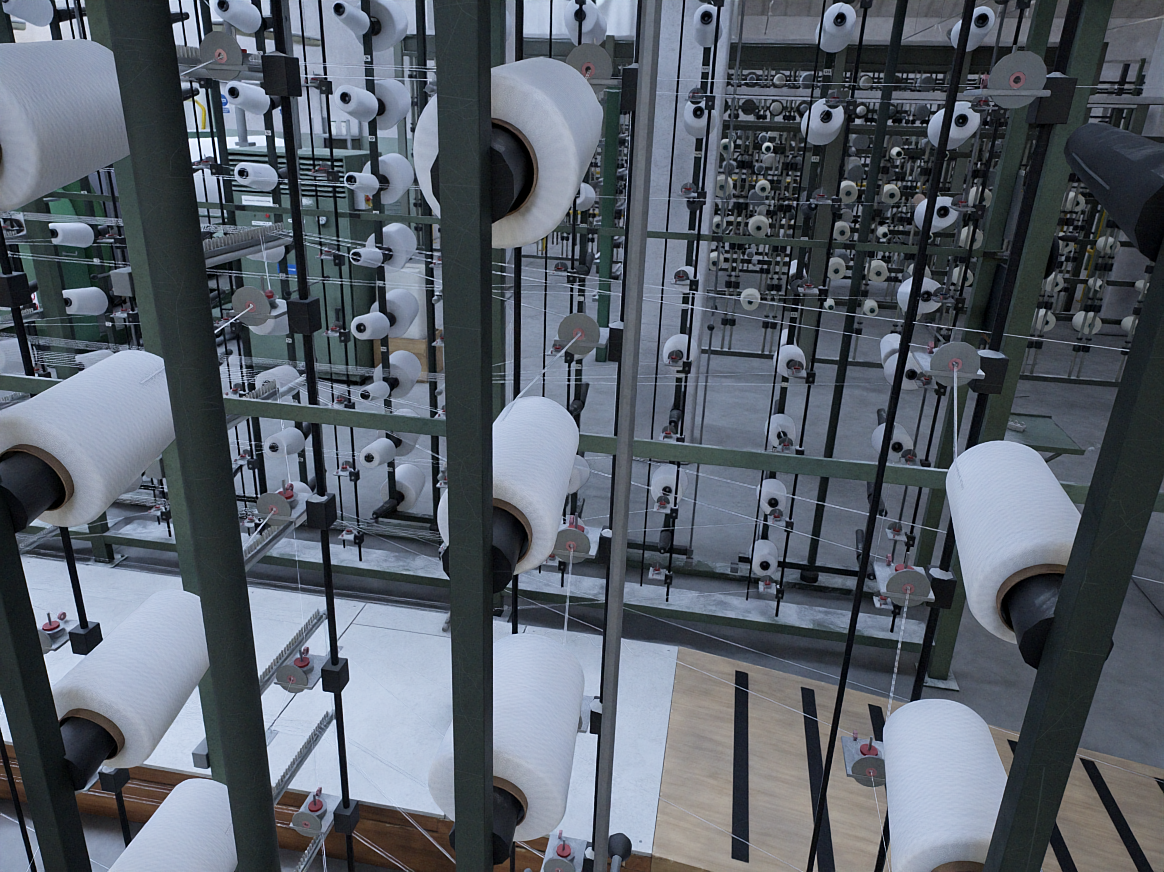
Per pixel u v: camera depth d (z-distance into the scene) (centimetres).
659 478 316.2
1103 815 228.6
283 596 285.7
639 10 83.4
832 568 336.1
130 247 109.9
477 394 53.0
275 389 150.9
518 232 56.6
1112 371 652.2
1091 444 504.0
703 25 258.3
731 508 406.0
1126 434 46.6
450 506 56.3
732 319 603.0
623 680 250.1
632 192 47.7
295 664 120.2
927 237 78.7
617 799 207.5
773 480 321.1
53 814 75.1
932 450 486.1
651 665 257.3
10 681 70.1
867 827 210.7
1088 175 53.5
